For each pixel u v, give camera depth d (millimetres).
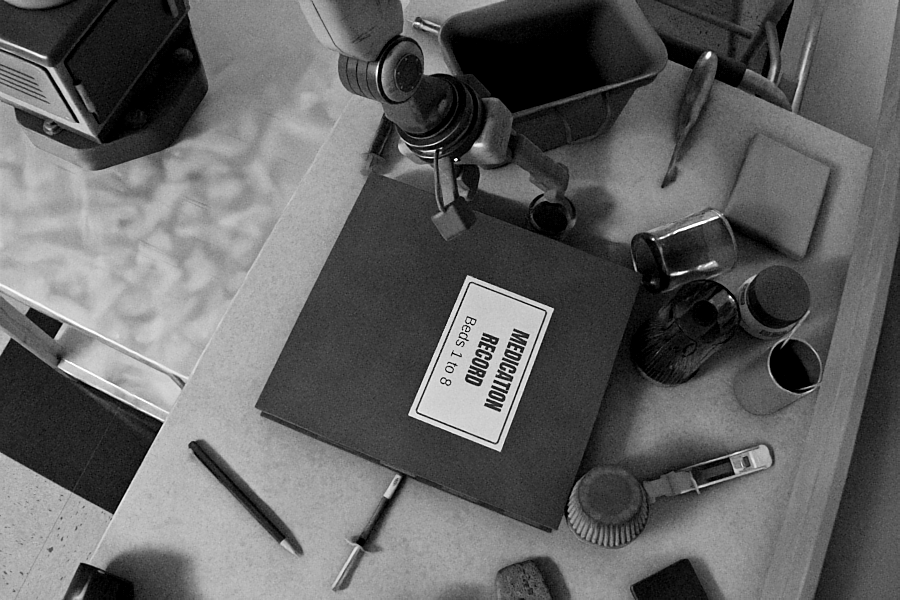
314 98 952
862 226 329
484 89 668
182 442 756
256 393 779
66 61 730
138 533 722
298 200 858
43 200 883
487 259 805
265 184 906
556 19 830
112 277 854
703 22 2133
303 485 749
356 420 738
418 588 720
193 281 858
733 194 875
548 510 717
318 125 939
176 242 874
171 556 717
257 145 924
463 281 795
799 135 930
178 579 709
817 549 253
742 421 796
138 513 729
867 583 261
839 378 291
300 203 857
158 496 736
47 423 1632
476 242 811
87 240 868
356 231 808
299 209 854
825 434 282
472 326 778
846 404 275
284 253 835
